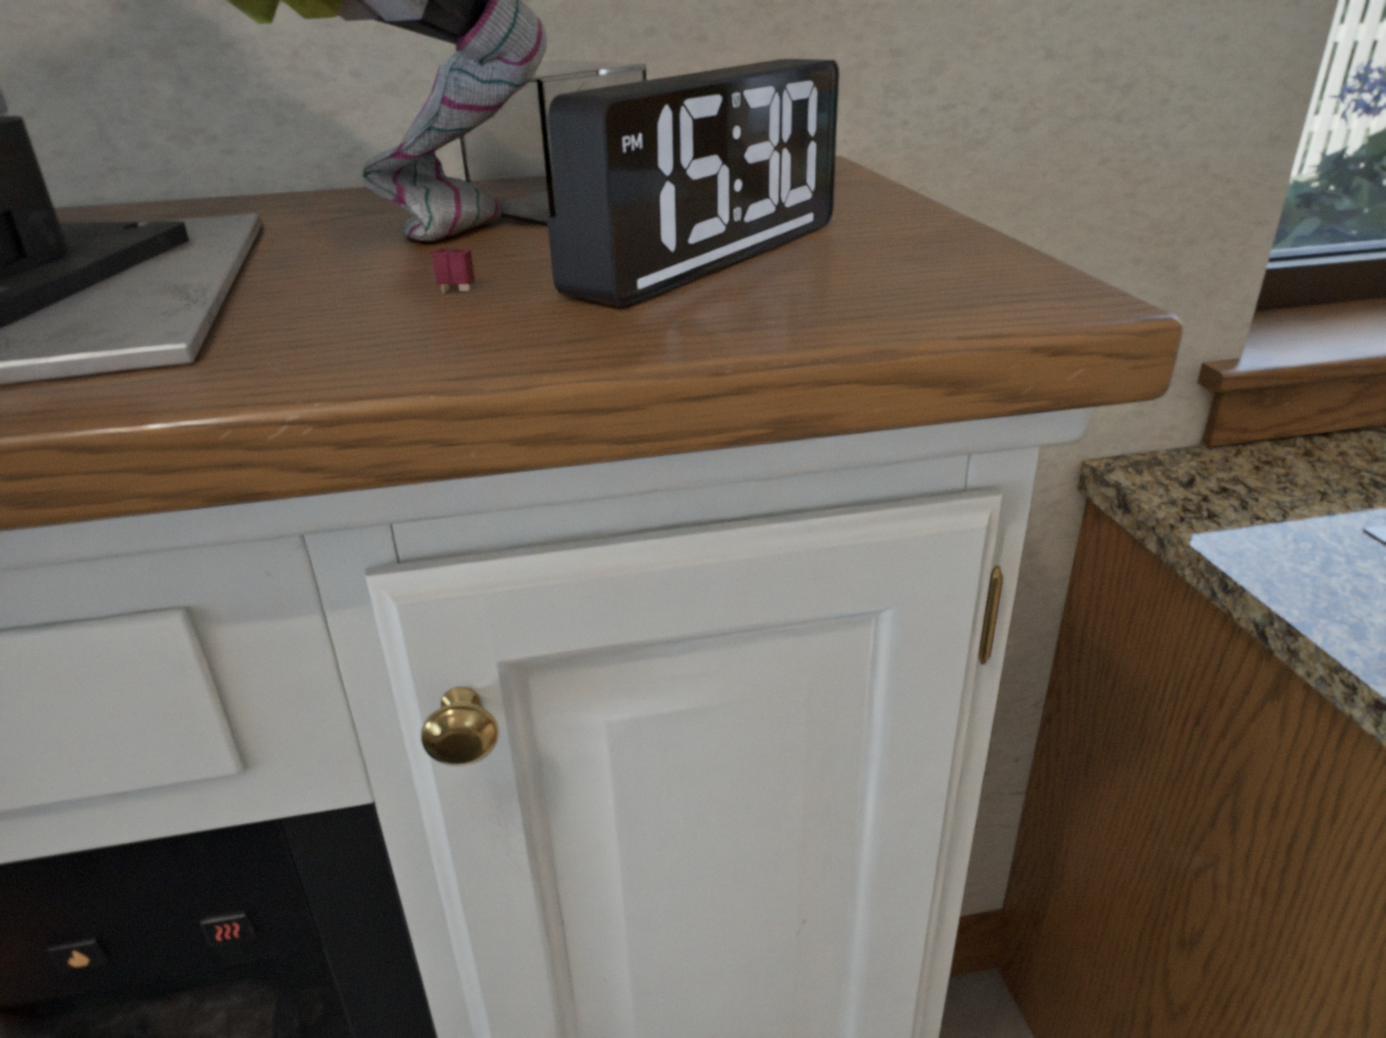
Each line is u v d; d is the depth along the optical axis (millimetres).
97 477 313
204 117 617
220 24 594
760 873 506
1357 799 639
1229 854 772
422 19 457
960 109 709
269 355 360
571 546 396
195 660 392
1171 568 799
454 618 391
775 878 510
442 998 534
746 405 347
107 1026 810
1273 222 806
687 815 474
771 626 430
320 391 326
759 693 446
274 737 426
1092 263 792
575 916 505
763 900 517
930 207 543
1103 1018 996
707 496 409
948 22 678
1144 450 897
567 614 401
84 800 422
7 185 403
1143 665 854
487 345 362
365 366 346
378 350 361
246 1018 813
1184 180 772
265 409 317
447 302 412
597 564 397
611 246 377
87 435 308
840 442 385
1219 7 710
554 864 484
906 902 541
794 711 454
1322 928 684
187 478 320
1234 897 772
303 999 924
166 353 348
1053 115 725
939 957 608
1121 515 839
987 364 358
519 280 438
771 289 414
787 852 502
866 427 362
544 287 427
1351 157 2297
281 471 325
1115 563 876
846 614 432
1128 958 936
